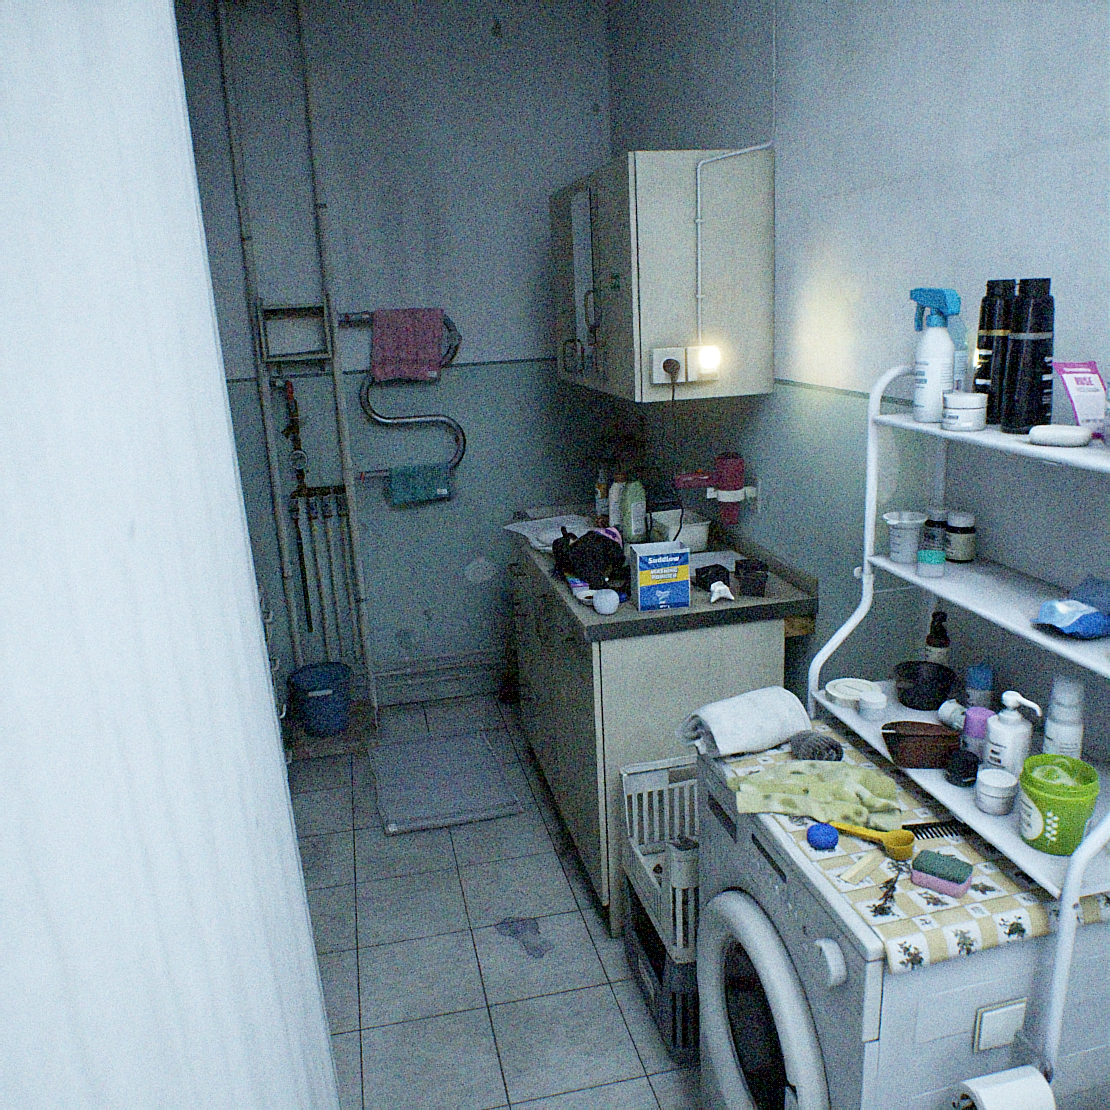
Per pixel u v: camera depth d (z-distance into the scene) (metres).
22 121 0.488
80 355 0.555
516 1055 2.086
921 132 1.726
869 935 1.150
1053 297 1.327
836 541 2.214
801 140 2.172
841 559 2.199
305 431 3.654
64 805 0.439
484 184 3.573
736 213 2.321
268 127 3.368
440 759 3.478
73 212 0.571
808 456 2.309
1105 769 1.404
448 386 3.728
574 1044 2.109
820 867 1.292
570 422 3.867
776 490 2.507
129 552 0.620
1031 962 1.199
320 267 3.522
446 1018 2.208
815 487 2.290
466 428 3.783
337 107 3.400
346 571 3.757
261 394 3.526
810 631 2.363
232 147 3.302
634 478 2.897
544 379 3.801
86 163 0.615
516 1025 2.175
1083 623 1.238
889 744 1.504
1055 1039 1.163
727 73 2.525
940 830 1.361
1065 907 1.117
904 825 1.371
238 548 1.148
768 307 2.396
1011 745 1.328
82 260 0.581
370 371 3.579
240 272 3.467
